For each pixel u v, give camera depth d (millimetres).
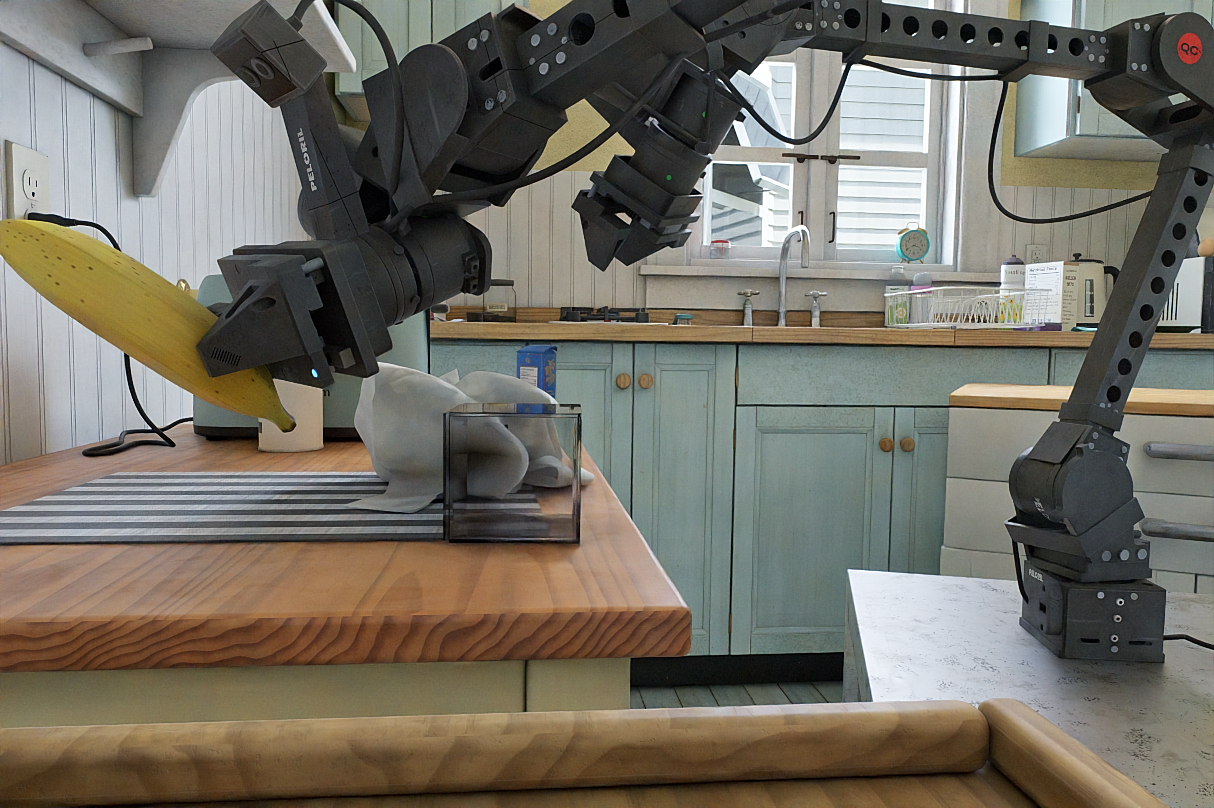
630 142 719
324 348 456
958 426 1532
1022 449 1489
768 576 2140
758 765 206
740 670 2220
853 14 735
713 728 205
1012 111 2736
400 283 480
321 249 421
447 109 447
